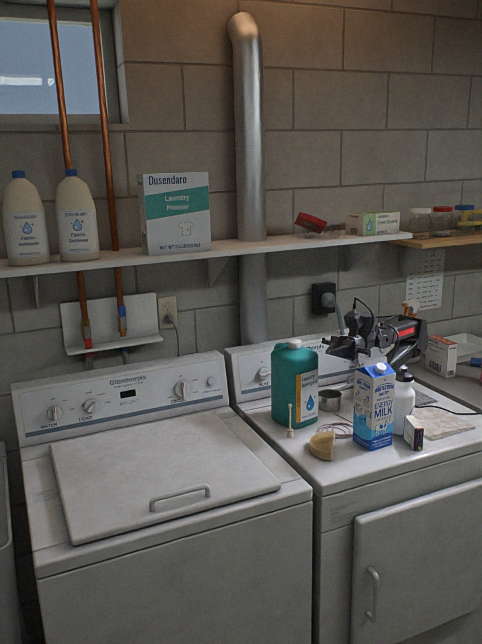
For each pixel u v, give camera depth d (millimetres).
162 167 1866
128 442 1665
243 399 1973
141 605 1335
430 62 2176
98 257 1673
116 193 1827
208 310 2060
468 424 1759
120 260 1651
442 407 1861
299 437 1721
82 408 1761
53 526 1330
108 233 1849
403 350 1915
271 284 2138
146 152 1833
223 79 1874
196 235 1753
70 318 1856
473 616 1876
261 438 1722
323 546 1524
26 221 1564
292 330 2227
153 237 1708
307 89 2002
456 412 1857
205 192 1729
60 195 1592
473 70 2264
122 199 1840
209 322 2074
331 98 2047
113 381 1794
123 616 1323
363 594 1585
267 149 1997
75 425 1755
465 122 2312
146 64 1767
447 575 1714
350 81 2061
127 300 1918
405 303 2248
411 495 1612
